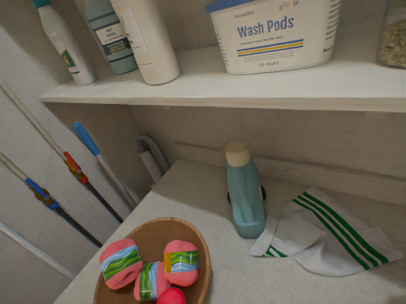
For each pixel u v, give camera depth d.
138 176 1.097
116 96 0.443
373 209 0.575
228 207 0.710
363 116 0.492
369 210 0.576
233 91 0.299
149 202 0.830
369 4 0.374
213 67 0.415
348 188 0.615
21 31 0.641
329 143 0.579
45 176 0.746
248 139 0.727
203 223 0.688
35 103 0.694
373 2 0.370
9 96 0.613
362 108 0.214
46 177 0.749
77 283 0.644
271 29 0.276
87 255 0.919
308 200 0.648
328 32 0.262
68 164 0.766
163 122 0.926
